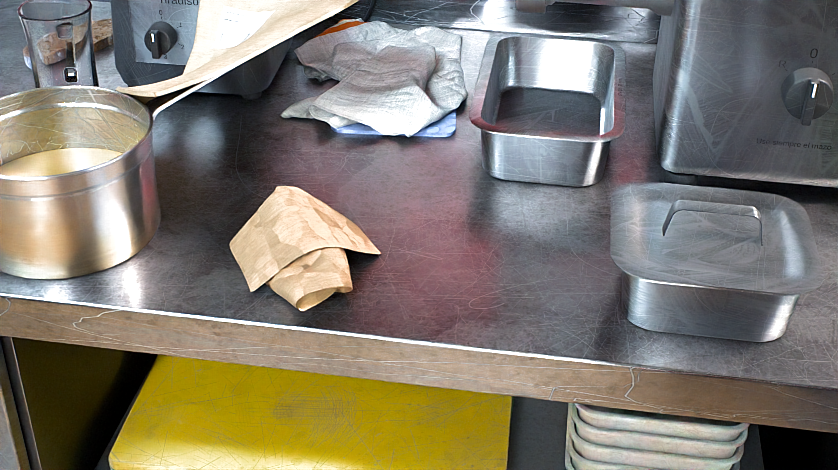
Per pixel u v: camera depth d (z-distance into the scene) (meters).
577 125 1.281
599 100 1.337
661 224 0.989
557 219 1.113
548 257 1.056
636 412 1.272
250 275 1.009
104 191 0.984
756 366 0.925
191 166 1.189
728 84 1.083
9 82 1.355
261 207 1.035
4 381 1.091
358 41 1.418
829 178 1.120
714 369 0.921
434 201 1.137
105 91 1.094
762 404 0.924
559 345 0.944
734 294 0.923
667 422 1.115
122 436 1.293
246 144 1.232
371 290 1.006
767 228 0.986
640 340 0.952
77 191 0.967
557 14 1.484
